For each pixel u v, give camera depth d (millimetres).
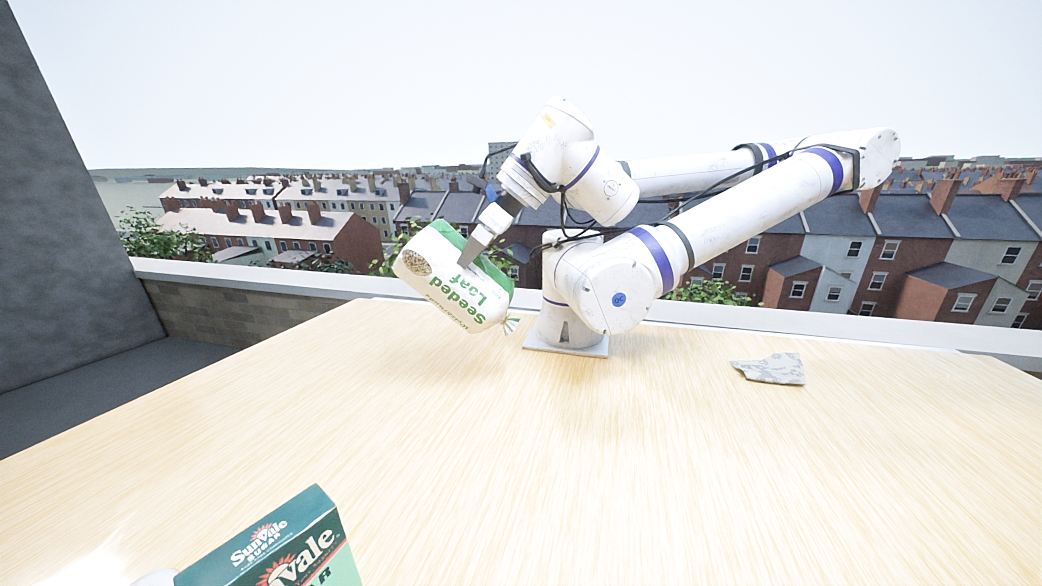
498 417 614
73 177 2087
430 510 443
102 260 2234
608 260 588
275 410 636
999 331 1374
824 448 540
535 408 638
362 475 495
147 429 589
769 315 1544
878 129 631
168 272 2313
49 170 1999
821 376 735
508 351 848
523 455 530
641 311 632
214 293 2281
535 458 524
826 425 590
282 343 895
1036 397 662
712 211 651
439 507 447
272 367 781
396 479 489
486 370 765
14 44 1852
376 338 921
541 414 621
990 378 725
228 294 2246
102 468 510
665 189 757
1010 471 497
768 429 582
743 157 775
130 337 2394
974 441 553
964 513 435
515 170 545
